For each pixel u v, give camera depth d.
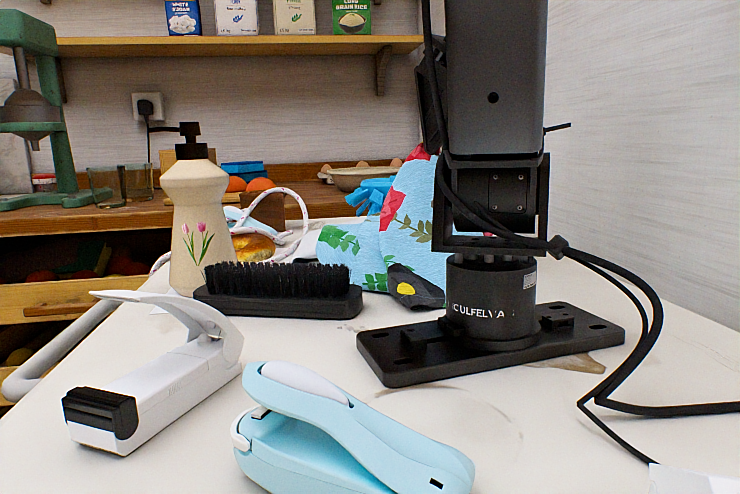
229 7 1.389
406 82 1.654
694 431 0.258
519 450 0.248
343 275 0.439
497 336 0.337
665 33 0.551
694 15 0.510
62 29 1.474
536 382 0.314
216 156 1.614
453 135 0.325
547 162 0.332
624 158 0.633
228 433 0.271
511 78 0.301
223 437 0.267
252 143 1.622
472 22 0.295
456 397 0.300
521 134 0.311
